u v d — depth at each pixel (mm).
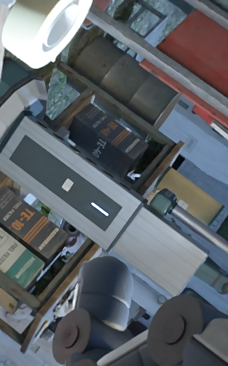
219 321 143
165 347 148
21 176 2842
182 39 2454
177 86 2320
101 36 4032
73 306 203
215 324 142
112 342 193
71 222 2814
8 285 2920
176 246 2746
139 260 2783
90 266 205
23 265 3039
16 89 2791
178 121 7077
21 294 2914
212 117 2408
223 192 8733
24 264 3043
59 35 360
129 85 3882
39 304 2912
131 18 4109
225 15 2534
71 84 4048
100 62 3908
